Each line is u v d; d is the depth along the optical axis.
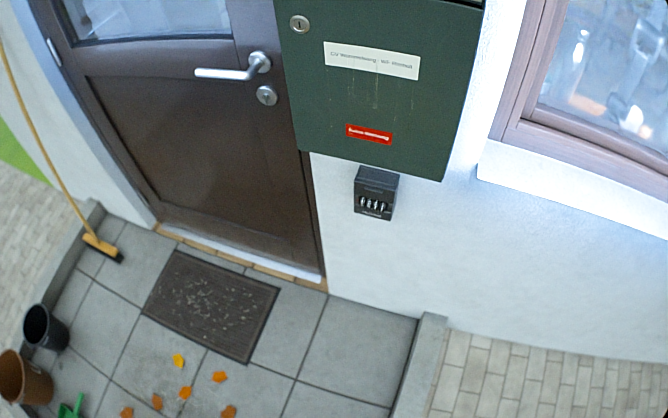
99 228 1.764
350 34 0.386
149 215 1.704
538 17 0.413
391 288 1.234
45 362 1.291
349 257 1.142
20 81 0.975
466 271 0.964
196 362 1.336
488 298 1.054
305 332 1.401
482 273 0.942
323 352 1.348
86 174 1.477
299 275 1.549
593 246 0.667
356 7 0.353
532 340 1.236
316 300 1.479
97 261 1.640
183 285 1.539
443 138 0.467
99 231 1.752
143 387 1.262
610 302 0.815
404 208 0.830
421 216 0.831
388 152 0.530
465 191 0.705
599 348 1.109
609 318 0.890
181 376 1.299
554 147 0.597
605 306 0.842
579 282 0.800
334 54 0.418
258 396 1.251
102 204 1.765
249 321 1.431
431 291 1.147
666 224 0.502
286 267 1.571
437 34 0.345
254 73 0.662
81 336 1.391
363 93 0.455
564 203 0.561
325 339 1.379
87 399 1.204
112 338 1.393
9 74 0.845
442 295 1.145
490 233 0.785
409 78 0.409
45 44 0.831
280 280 1.541
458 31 0.332
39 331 1.305
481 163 0.624
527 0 0.400
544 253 0.764
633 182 0.550
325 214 0.977
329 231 1.047
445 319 1.278
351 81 0.446
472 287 1.029
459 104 0.411
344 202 0.898
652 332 0.854
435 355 1.201
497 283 0.958
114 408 1.193
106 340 1.386
